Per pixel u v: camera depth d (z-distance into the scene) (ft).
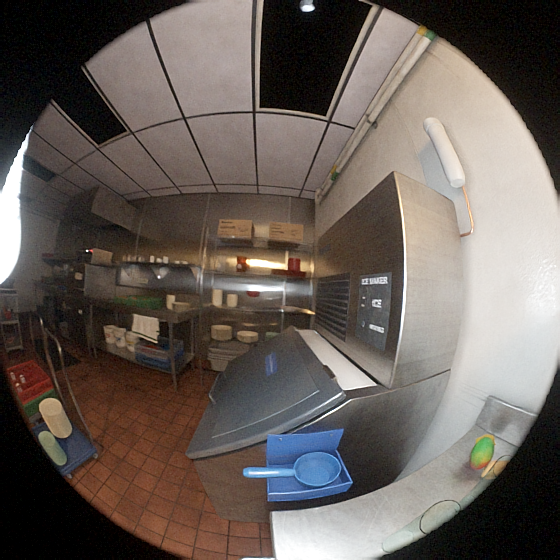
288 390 1.434
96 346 4.877
